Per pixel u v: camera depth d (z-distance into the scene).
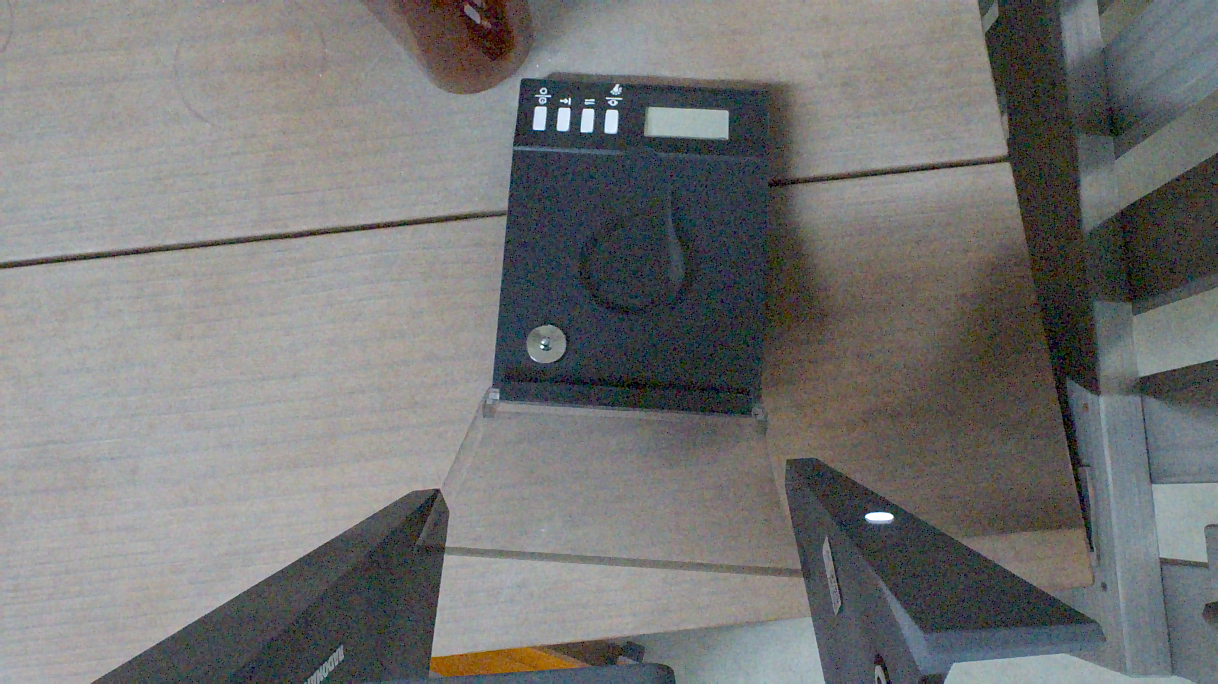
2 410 0.261
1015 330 0.259
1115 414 0.417
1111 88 0.445
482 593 0.248
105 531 0.253
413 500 0.179
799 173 0.270
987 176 0.268
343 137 0.275
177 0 0.285
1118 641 0.403
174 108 0.278
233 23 0.283
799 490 0.170
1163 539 1.116
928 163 0.270
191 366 0.262
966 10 0.279
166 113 0.277
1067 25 0.455
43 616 0.249
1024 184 0.498
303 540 0.252
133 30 0.283
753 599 0.246
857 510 0.140
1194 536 1.116
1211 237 0.369
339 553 0.144
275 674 0.107
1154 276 0.409
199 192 0.272
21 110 0.279
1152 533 0.406
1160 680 1.084
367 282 0.266
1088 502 0.424
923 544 0.120
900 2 0.280
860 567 0.119
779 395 0.257
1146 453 0.413
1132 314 0.426
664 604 0.247
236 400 0.260
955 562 0.111
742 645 1.101
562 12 0.281
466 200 0.270
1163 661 0.396
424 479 0.254
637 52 0.278
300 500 0.254
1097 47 0.452
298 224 0.270
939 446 0.253
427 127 0.275
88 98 0.279
